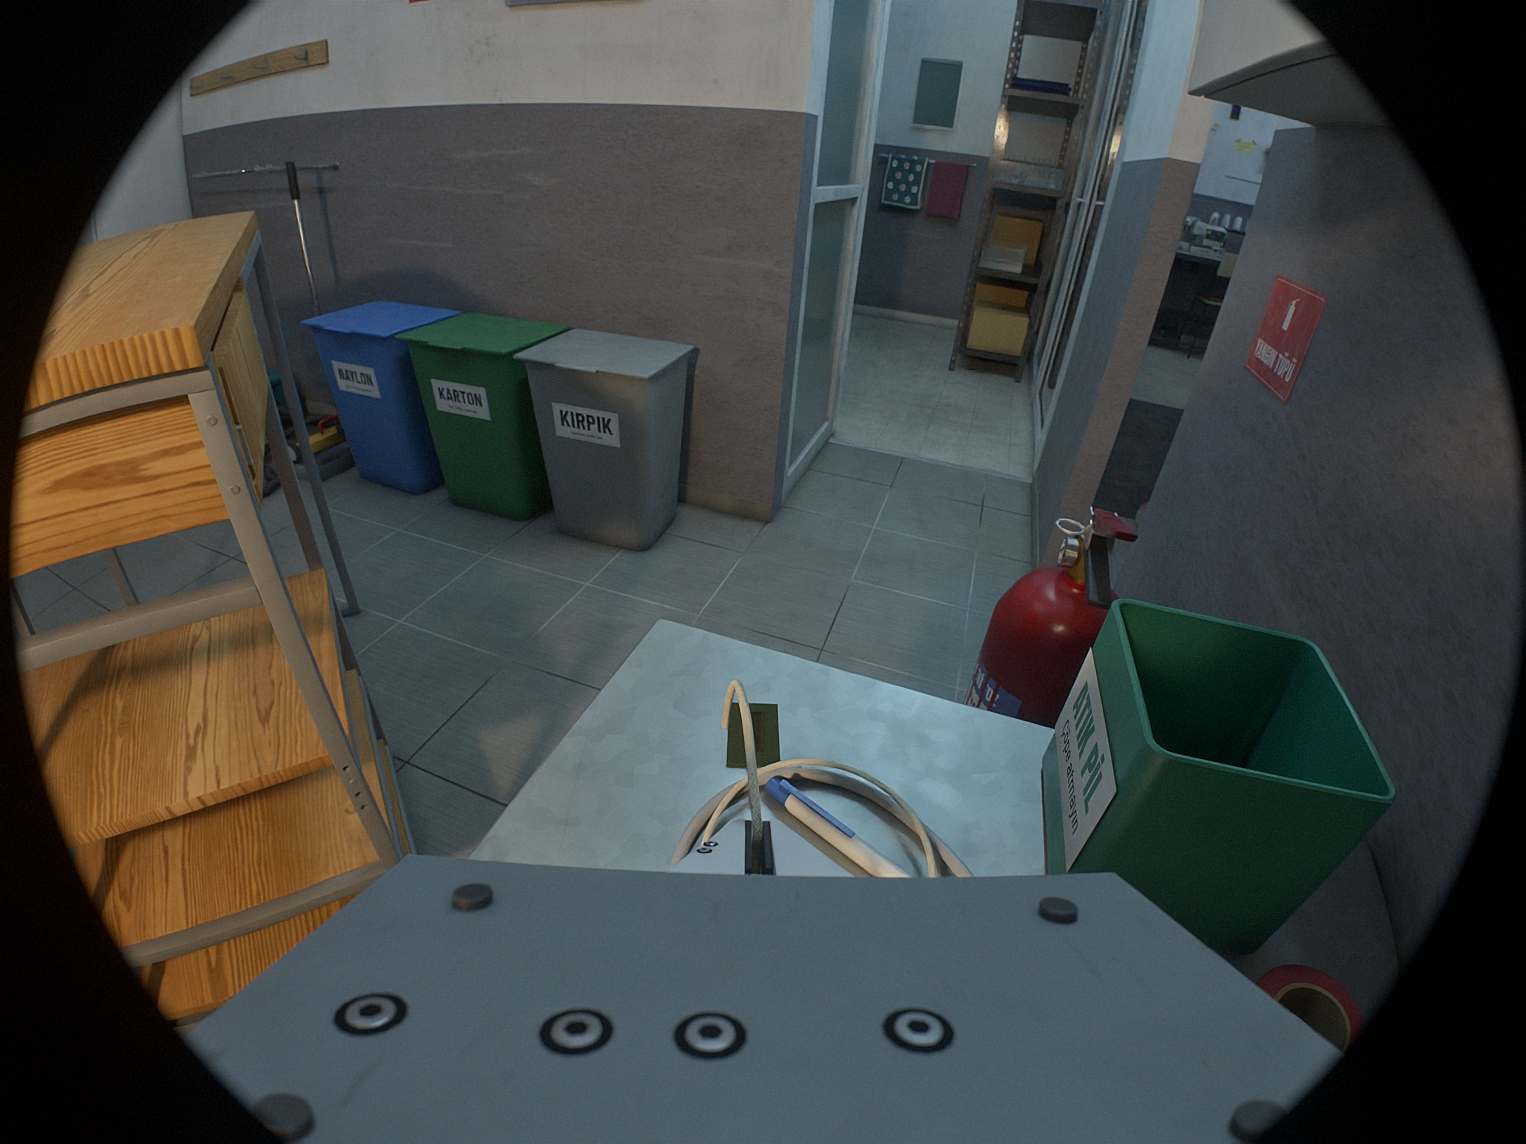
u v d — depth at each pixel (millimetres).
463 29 1718
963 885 110
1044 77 3900
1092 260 2298
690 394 2087
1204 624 261
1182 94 1300
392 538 1976
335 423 2561
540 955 83
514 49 1710
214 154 2213
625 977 80
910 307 4925
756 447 2104
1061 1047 67
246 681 814
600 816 277
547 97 1755
